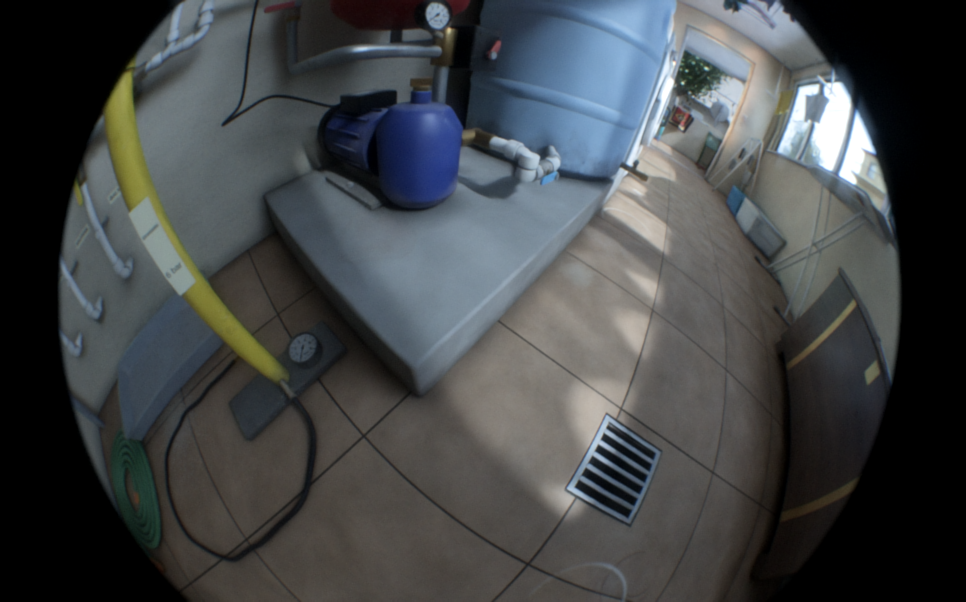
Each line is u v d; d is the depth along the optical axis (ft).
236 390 0.949
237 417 0.825
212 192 1.079
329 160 1.854
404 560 0.660
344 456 0.921
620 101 1.518
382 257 1.191
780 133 3.395
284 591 0.338
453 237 1.354
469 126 2.317
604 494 0.930
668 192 4.128
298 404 0.959
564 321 1.595
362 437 1.000
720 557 0.473
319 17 0.804
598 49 1.162
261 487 0.688
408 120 0.991
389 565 0.628
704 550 0.570
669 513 0.814
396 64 1.647
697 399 1.302
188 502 0.385
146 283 0.756
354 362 1.228
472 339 1.284
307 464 0.847
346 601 0.432
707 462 0.994
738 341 1.726
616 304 1.764
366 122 1.183
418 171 1.172
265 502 0.647
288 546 0.541
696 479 0.930
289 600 0.307
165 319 0.952
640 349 1.528
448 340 0.989
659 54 1.160
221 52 0.439
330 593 0.438
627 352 1.500
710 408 1.255
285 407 0.980
